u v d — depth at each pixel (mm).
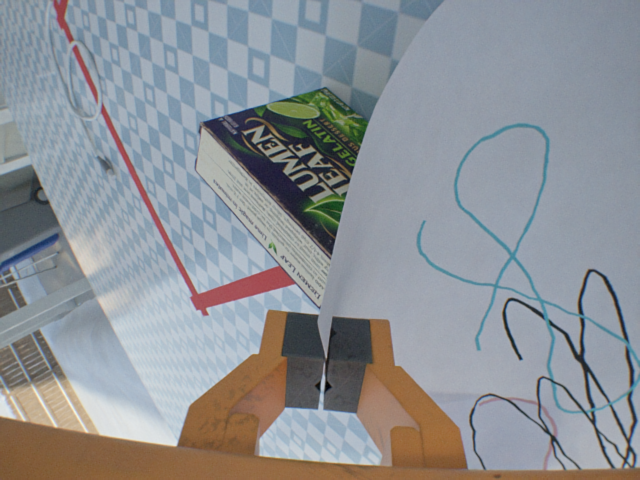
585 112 126
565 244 140
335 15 203
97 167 517
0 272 4988
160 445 72
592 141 128
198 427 82
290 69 237
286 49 233
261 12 234
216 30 266
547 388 154
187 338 526
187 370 581
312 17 212
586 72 123
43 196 4690
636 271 129
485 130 133
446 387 167
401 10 179
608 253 133
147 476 65
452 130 129
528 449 164
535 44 123
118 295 680
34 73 570
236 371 95
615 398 141
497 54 124
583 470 72
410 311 154
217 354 478
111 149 462
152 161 401
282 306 341
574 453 155
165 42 310
